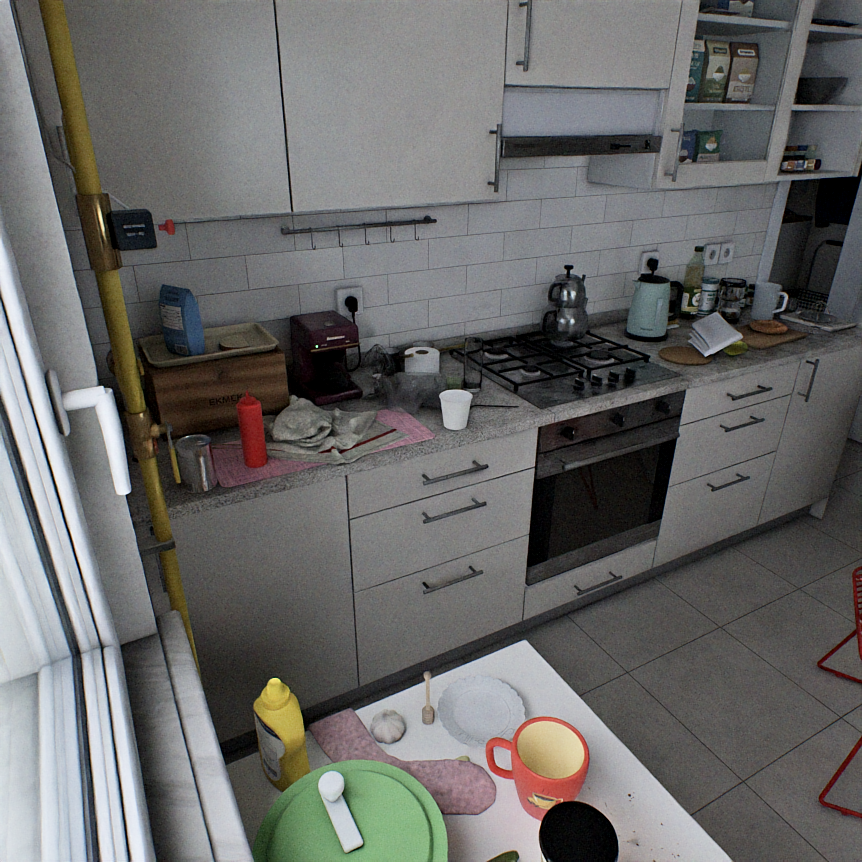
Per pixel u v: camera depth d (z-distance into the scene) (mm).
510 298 2394
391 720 1061
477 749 1055
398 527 1793
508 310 2411
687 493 2401
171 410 1667
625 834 932
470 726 1081
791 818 1731
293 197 1570
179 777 713
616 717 2018
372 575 1816
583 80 1823
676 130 2021
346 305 2070
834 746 1929
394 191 1686
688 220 2671
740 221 2821
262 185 1526
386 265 2107
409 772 1006
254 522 1568
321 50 1475
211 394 1701
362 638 1892
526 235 2320
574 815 809
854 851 1654
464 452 1802
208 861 633
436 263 2191
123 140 1361
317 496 1626
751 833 1695
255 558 1610
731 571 2664
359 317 2133
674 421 2187
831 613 2442
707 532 2573
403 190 1696
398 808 820
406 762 1024
